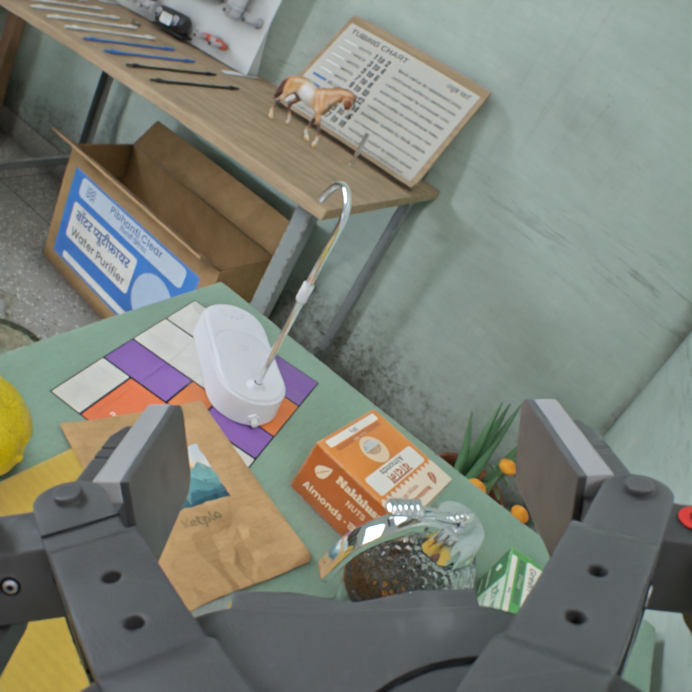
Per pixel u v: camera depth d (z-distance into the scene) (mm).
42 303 1707
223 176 1800
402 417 1917
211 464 504
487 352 1731
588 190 1482
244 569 435
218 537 450
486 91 1479
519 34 1439
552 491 113
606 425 1627
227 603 403
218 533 453
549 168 1511
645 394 1498
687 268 1420
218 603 399
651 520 84
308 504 524
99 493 95
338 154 1439
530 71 1457
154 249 1607
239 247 1758
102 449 121
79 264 1791
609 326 1553
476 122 1560
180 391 557
